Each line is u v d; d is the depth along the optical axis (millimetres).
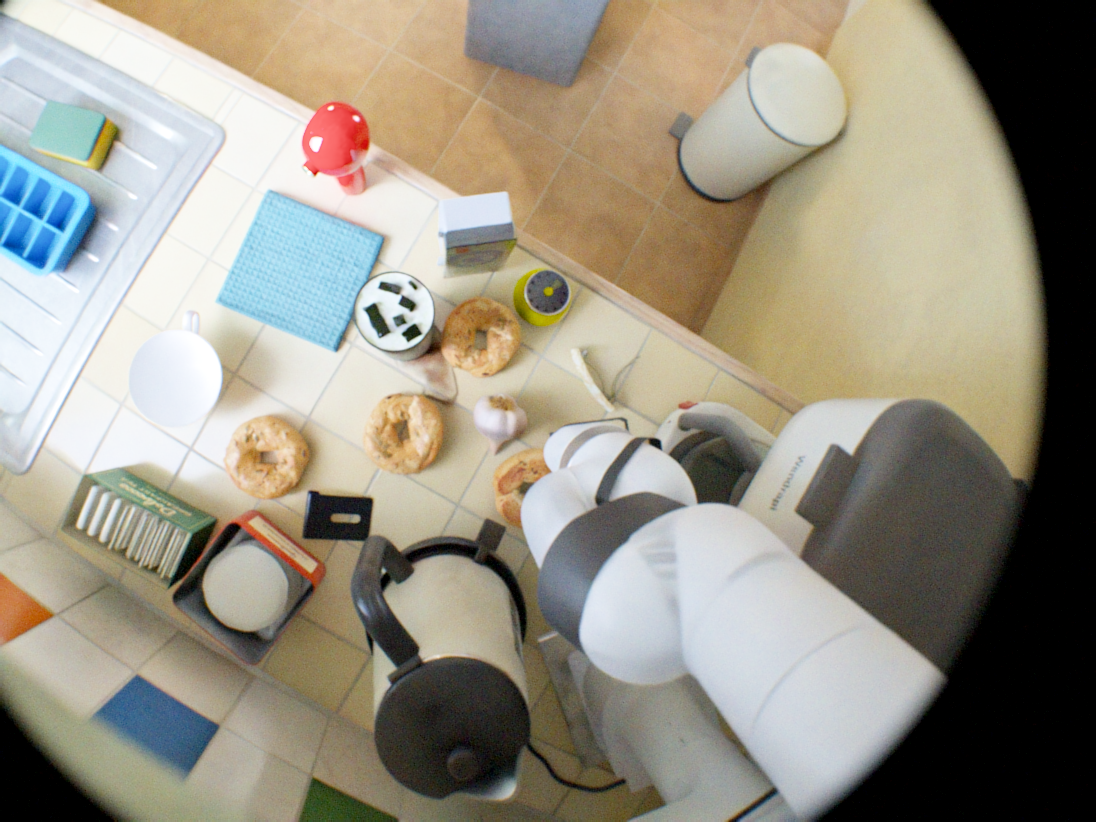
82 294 573
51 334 567
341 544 567
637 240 1568
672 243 1572
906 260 792
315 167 482
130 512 505
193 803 57
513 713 352
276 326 568
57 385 557
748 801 312
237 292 571
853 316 864
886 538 272
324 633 558
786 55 1161
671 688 476
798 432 360
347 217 596
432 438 551
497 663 369
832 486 284
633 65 1613
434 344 590
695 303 1562
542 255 606
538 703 566
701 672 218
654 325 609
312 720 525
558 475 361
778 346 1055
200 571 547
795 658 177
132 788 54
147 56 596
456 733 345
